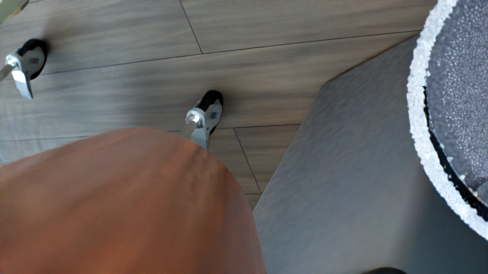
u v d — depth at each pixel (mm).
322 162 1134
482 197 218
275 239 1037
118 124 1734
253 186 1685
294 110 1508
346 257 864
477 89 197
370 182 972
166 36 1519
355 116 1185
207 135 1510
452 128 207
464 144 209
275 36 1417
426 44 184
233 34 1452
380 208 899
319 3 1336
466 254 882
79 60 1657
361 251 851
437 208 872
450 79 198
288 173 1194
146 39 1544
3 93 1835
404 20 1289
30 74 1626
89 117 1759
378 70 1274
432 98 204
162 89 1612
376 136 1070
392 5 1280
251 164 1645
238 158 1650
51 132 1850
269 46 1436
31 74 1630
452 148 212
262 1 1380
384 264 797
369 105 1180
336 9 1330
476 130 205
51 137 1862
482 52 190
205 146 1524
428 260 821
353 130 1147
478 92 197
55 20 1612
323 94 1376
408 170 924
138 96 1653
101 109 1726
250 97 1531
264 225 1100
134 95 1656
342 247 889
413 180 896
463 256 876
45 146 1894
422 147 203
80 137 1817
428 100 205
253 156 1628
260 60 1465
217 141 1643
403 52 1257
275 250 1009
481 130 204
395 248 810
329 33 1366
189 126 1439
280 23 1394
